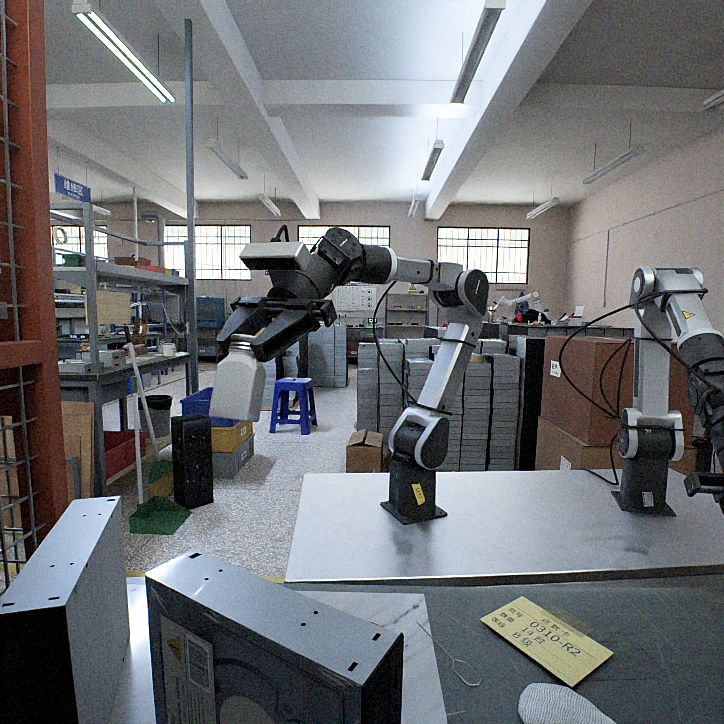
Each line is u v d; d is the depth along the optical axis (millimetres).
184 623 267
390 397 3320
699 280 718
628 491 803
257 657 237
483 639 431
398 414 3332
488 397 2853
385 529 718
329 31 3578
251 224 9445
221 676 254
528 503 822
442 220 9362
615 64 3942
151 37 3648
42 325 569
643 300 704
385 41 3706
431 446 725
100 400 2191
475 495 858
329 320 522
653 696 361
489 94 4052
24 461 559
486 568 608
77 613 273
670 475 970
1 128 545
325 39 3688
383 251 665
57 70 4134
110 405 4951
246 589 273
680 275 713
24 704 247
